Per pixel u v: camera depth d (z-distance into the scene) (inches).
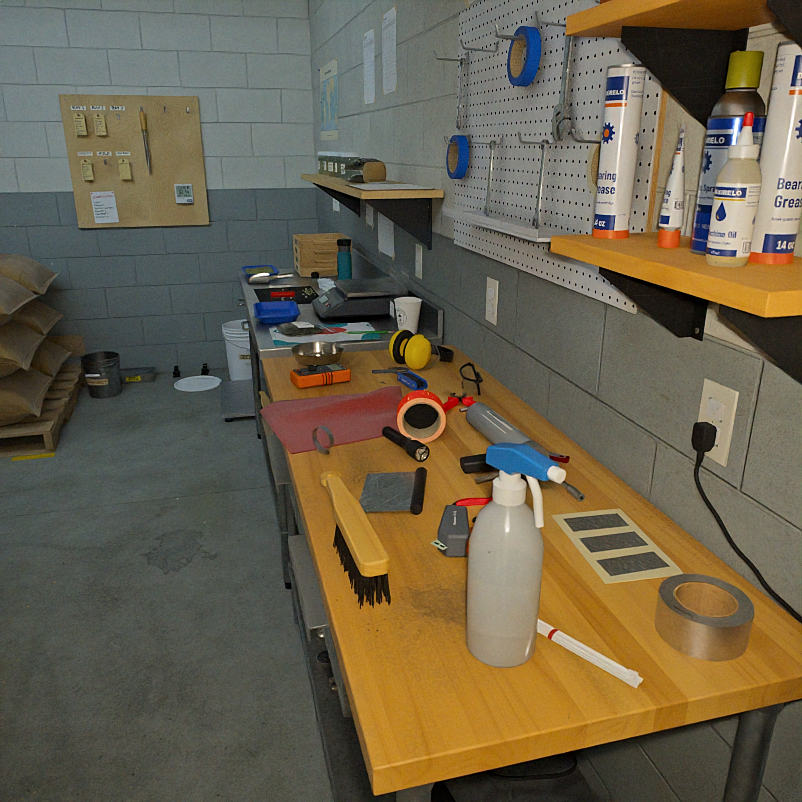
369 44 115.44
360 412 64.41
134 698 79.22
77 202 172.72
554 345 60.80
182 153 175.07
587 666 33.28
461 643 34.83
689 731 46.73
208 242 184.33
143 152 172.79
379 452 56.50
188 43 168.25
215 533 112.88
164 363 191.76
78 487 128.14
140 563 104.81
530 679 32.48
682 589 36.25
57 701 78.81
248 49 171.91
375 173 96.68
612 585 39.40
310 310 105.12
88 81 165.62
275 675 82.62
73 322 182.36
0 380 141.05
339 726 64.24
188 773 69.74
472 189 73.71
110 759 71.35
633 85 38.19
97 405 168.57
